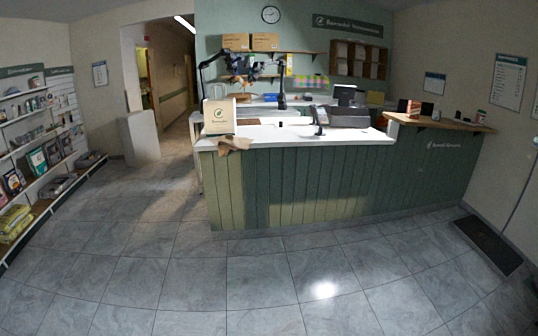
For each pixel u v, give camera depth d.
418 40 2.553
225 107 1.499
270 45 2.855
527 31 0.850
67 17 2.058
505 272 1.089
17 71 1.503
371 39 3.149
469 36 1.635
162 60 4.778
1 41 1.130
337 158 1.630
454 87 2.102
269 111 2.355
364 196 1.839
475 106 1.822
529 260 1.059
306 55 3.220
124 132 2.944
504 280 1.053
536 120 1.024
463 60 1.845
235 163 1.553
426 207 2.067
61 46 2.317
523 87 1.107
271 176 1.635
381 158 1.680
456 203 2.153
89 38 2.560
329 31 3.058
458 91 2.049
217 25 2.862
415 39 2.611
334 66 3.120
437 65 2.314
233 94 3.269
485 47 1.460
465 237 1.617
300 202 1.777
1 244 1.224
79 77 2.818
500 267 1.155
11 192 1.398
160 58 4.626
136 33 3.215
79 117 3.061
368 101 3.451
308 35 3.070
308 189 1.727
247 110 2.420
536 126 1.038
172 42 5.454
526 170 1.204
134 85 3.404
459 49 1.856
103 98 3.078
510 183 1.416
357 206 1.882
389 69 3.419
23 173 1.803
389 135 1.615
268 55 3.168
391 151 1.661
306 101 3.285
